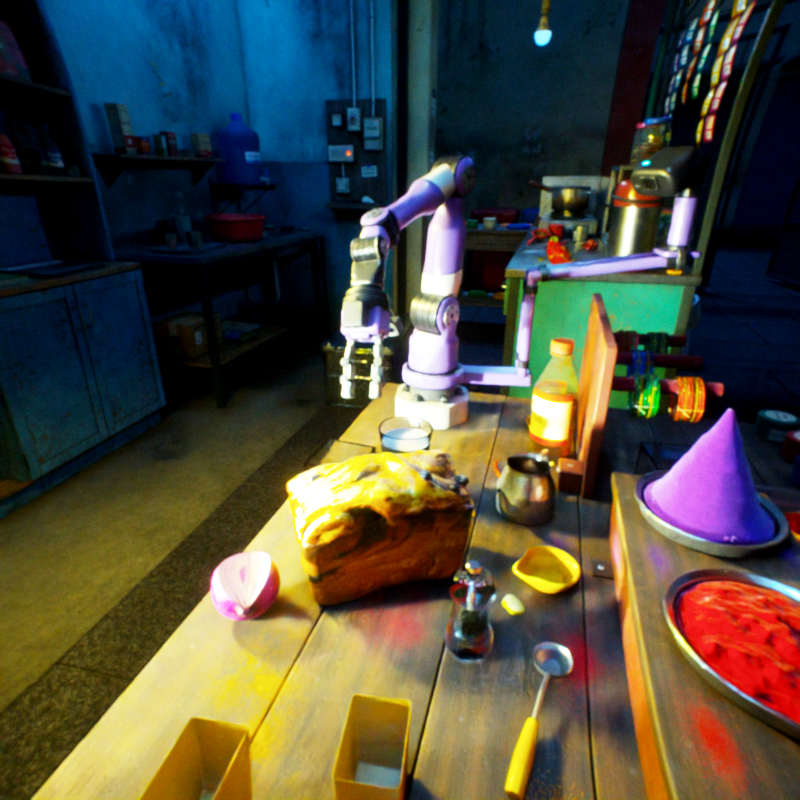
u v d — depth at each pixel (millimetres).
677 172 776
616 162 5445
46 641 1463
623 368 2001
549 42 5231
